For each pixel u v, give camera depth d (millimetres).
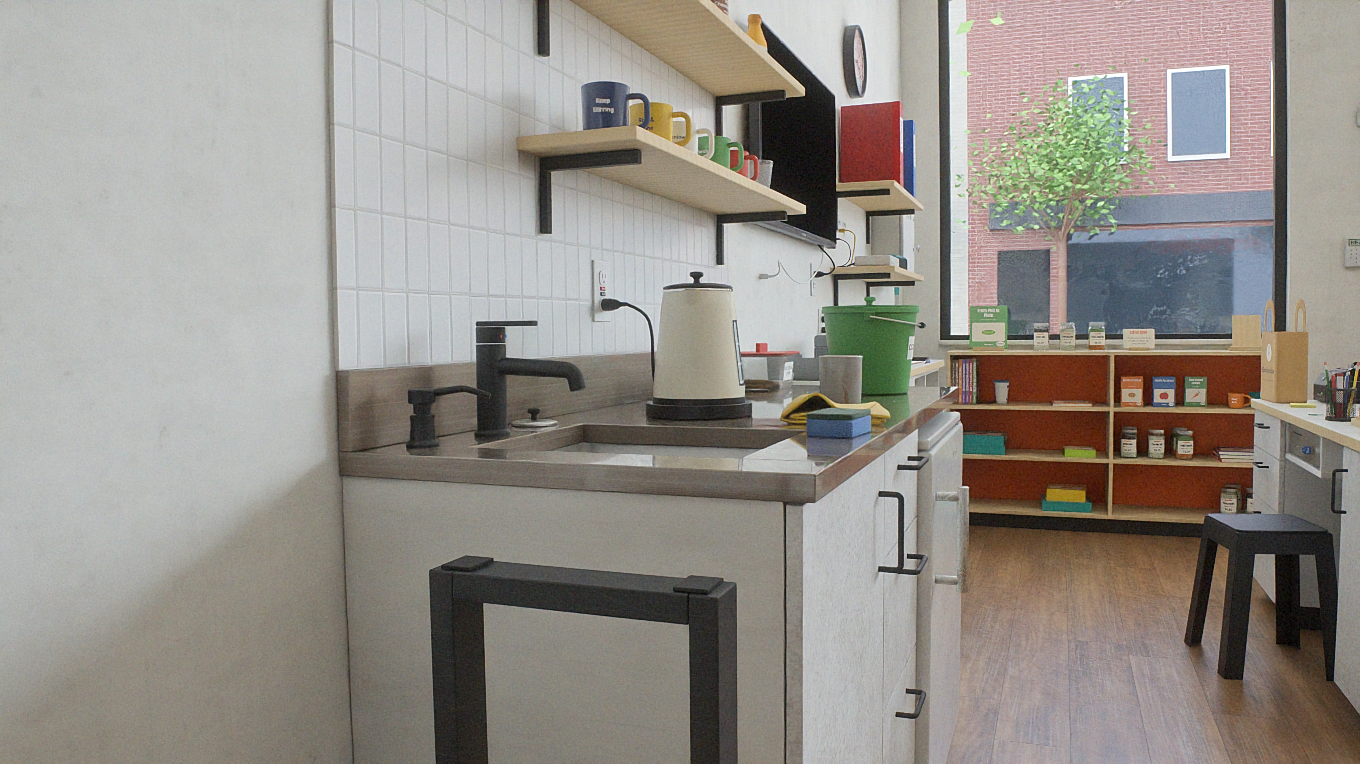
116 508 892
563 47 1690
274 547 1081
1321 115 4622
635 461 1066
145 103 916
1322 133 4625
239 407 1033
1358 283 4602
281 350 1090
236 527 1030
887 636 1474
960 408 5004
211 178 993
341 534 1185
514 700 1107
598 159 1574
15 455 800
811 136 3178
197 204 977
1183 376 4906
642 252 2021
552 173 1659
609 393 1846
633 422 1521
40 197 818
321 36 1141
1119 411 4723
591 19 1790
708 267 2400
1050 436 5162
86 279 861
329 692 1164
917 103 5341
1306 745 2303
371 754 1189
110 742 883
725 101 2427
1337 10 4569
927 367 3806
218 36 997
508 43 1521
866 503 1296
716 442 1432
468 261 1426
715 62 2125
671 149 1604
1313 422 2742
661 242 2116
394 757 1176
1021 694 2703
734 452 1428
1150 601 3591
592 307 1807
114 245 888
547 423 1472
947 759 2301
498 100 1496
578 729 1078
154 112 926
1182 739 2369
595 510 1056
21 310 804
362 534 1175
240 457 1035
